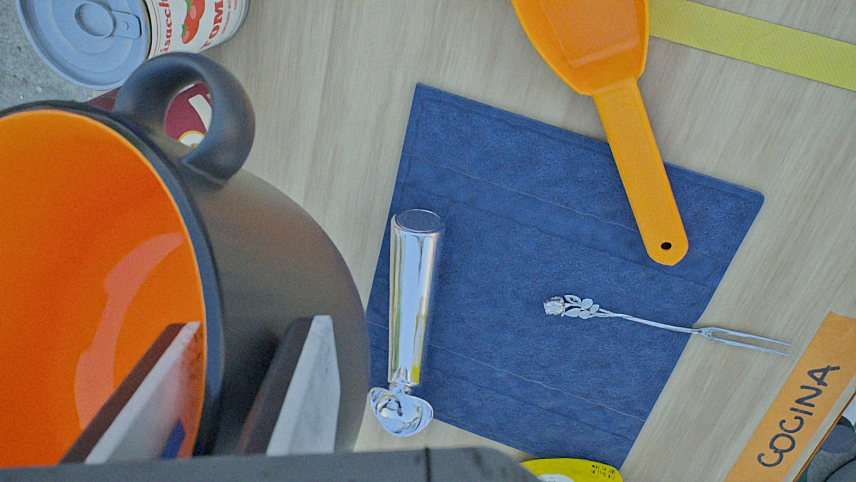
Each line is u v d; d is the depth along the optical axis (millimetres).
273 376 125
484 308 505
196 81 162
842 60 380
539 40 389
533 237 470
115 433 110
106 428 112
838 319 446
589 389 514
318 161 490
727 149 416
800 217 424
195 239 137
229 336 133
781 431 493
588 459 544
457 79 438
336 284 179
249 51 465
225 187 157
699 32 391
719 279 450
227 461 86
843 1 368
